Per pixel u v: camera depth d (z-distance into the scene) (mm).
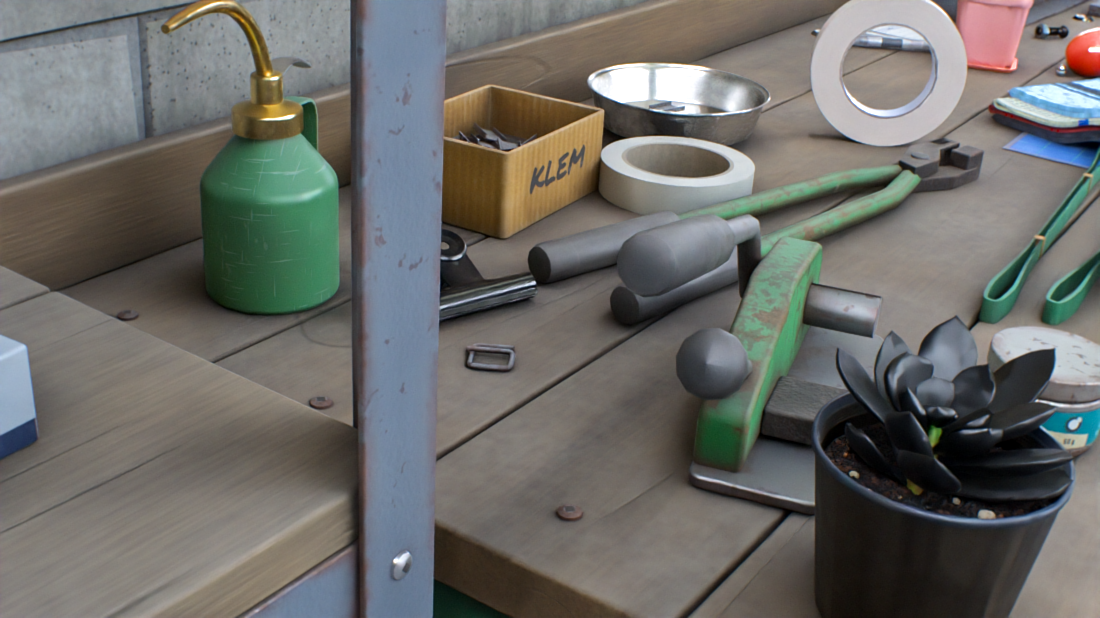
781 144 1081
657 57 1249
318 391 661
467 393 668
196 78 820
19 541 367
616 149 962
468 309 740
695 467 601
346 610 415
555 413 654
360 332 376
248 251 717
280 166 712
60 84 736
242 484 401
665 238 479
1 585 348
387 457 403
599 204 928
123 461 408
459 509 572
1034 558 478
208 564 363
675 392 681
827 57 1069
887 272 844
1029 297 820
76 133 755
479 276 760
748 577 538
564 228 882
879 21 1051
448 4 1005
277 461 414
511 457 614
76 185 737
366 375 382
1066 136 1119
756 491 587
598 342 729
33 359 465
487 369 691
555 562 541
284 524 383
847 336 737
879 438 525
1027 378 510
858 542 477
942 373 515
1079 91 1197
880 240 895
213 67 829
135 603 346
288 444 424
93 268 765
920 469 450
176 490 396
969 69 1361
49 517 378
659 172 991
